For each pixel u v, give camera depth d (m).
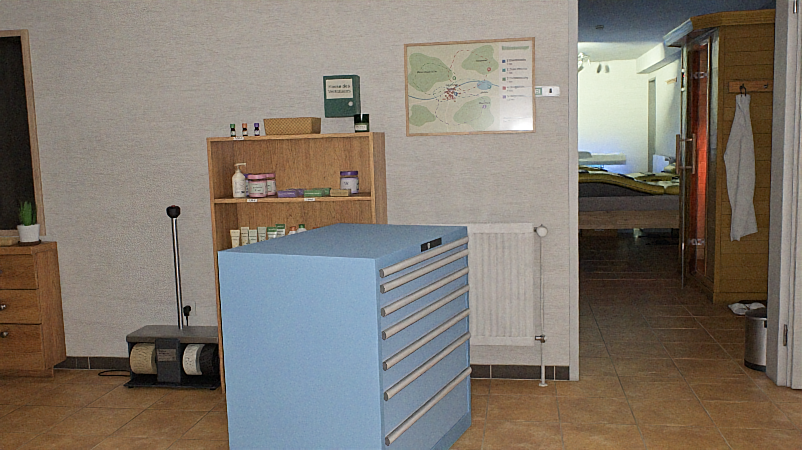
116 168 3.905
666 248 7.637
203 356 3.691
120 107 3.861
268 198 3.460
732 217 4.975
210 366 3.682
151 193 3.890
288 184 3.726
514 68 3.511
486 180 3.600
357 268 2.305
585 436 2.971
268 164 3.730
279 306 2.448
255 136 3.430
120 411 3.412
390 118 3.639
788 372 3.437
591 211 7.040
